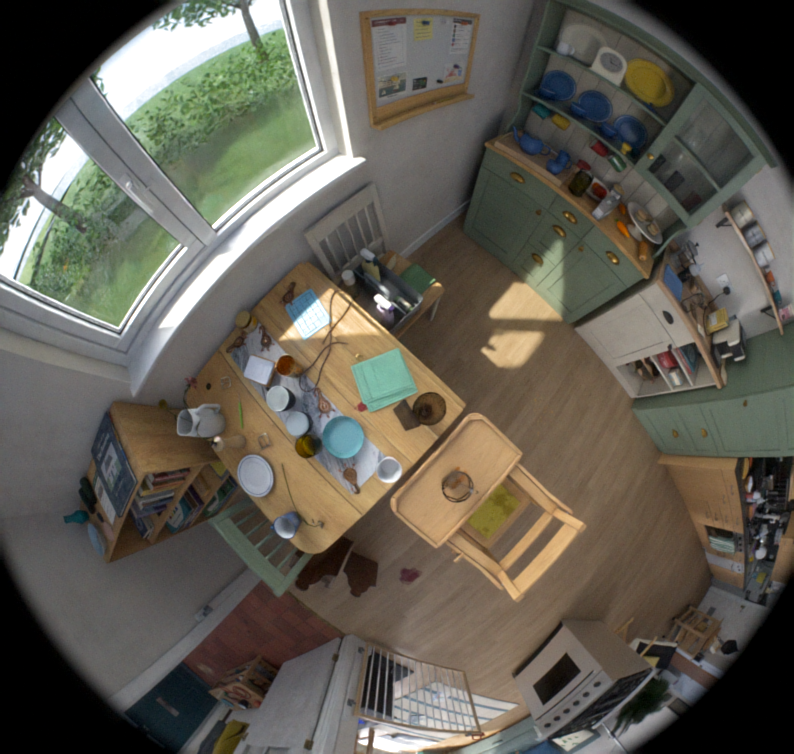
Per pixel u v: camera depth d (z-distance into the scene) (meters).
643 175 0.610
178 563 0.856
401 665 1.142
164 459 0.648
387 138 0.775
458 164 1.272
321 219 0.878
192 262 0.659
